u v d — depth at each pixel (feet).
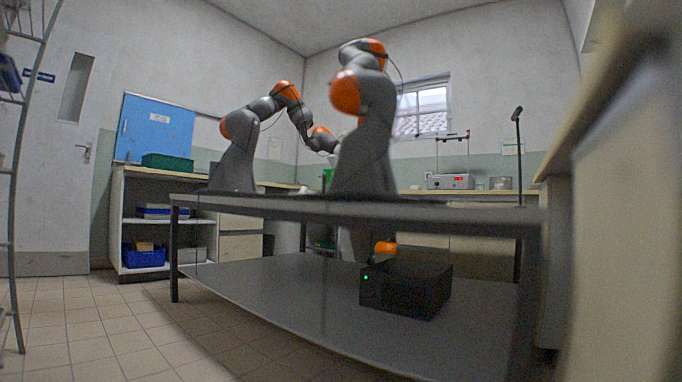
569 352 1.248
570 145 1.710
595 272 1.042
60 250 4.676
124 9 6.091
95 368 2.210
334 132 11.483
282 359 3.387
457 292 4.517
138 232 6.798
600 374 0.717
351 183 2.499
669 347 0.365
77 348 2.438
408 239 6.996
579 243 1.418
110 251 5.810
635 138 0.650
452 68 8.735
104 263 5.905
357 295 4.395
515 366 1.545
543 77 6.962
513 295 4.135
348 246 8.740
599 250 1.018
